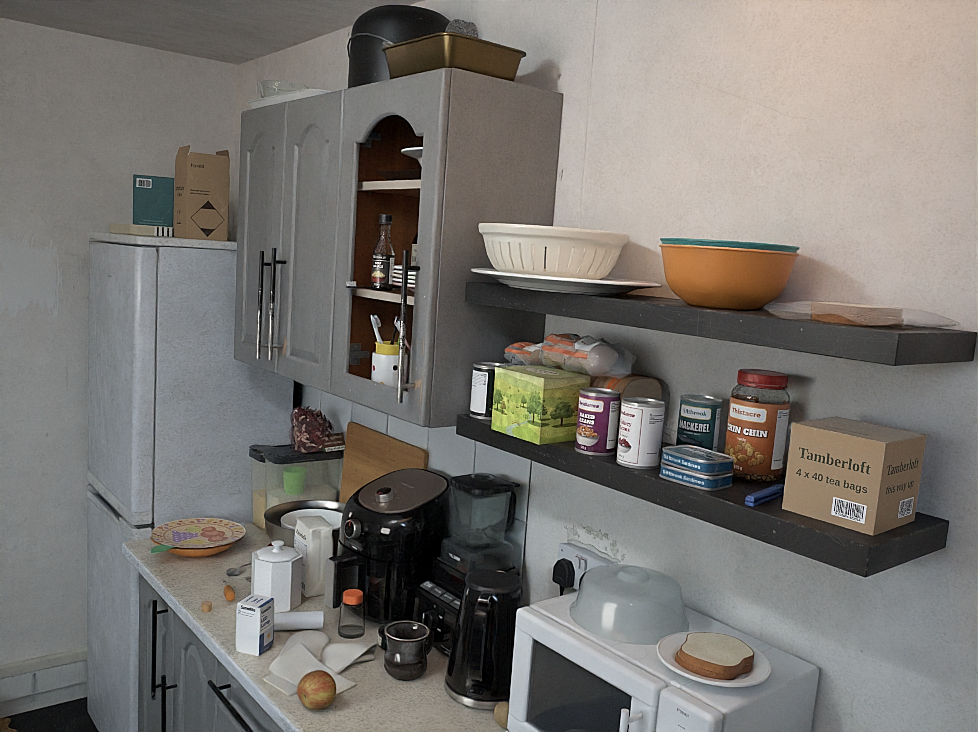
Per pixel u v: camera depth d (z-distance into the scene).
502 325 1.830
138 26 2.708
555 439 1.574
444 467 2.218
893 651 1.309
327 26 2.567
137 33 2.805
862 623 1.348
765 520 1.208
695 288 1.324
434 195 1.681
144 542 2.444
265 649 1.850
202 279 2.537
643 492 1.385
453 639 1.727
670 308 1.330
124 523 2.583
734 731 1.255
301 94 2.147
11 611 2.995
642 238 1.681
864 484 1.145
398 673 1.757
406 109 1.749
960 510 1.226
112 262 2.600
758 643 1.467
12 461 2.926
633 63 1.685
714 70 1.536
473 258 1.755
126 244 2.652
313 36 2.697
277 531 2.302
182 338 2.526
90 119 2.919
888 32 1.287
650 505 1.685
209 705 2.020
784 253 1.290
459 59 1.672
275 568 2.028
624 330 1.726
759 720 1.295
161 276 2.461
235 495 2.706
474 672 1.614
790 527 1.177
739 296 1.306
